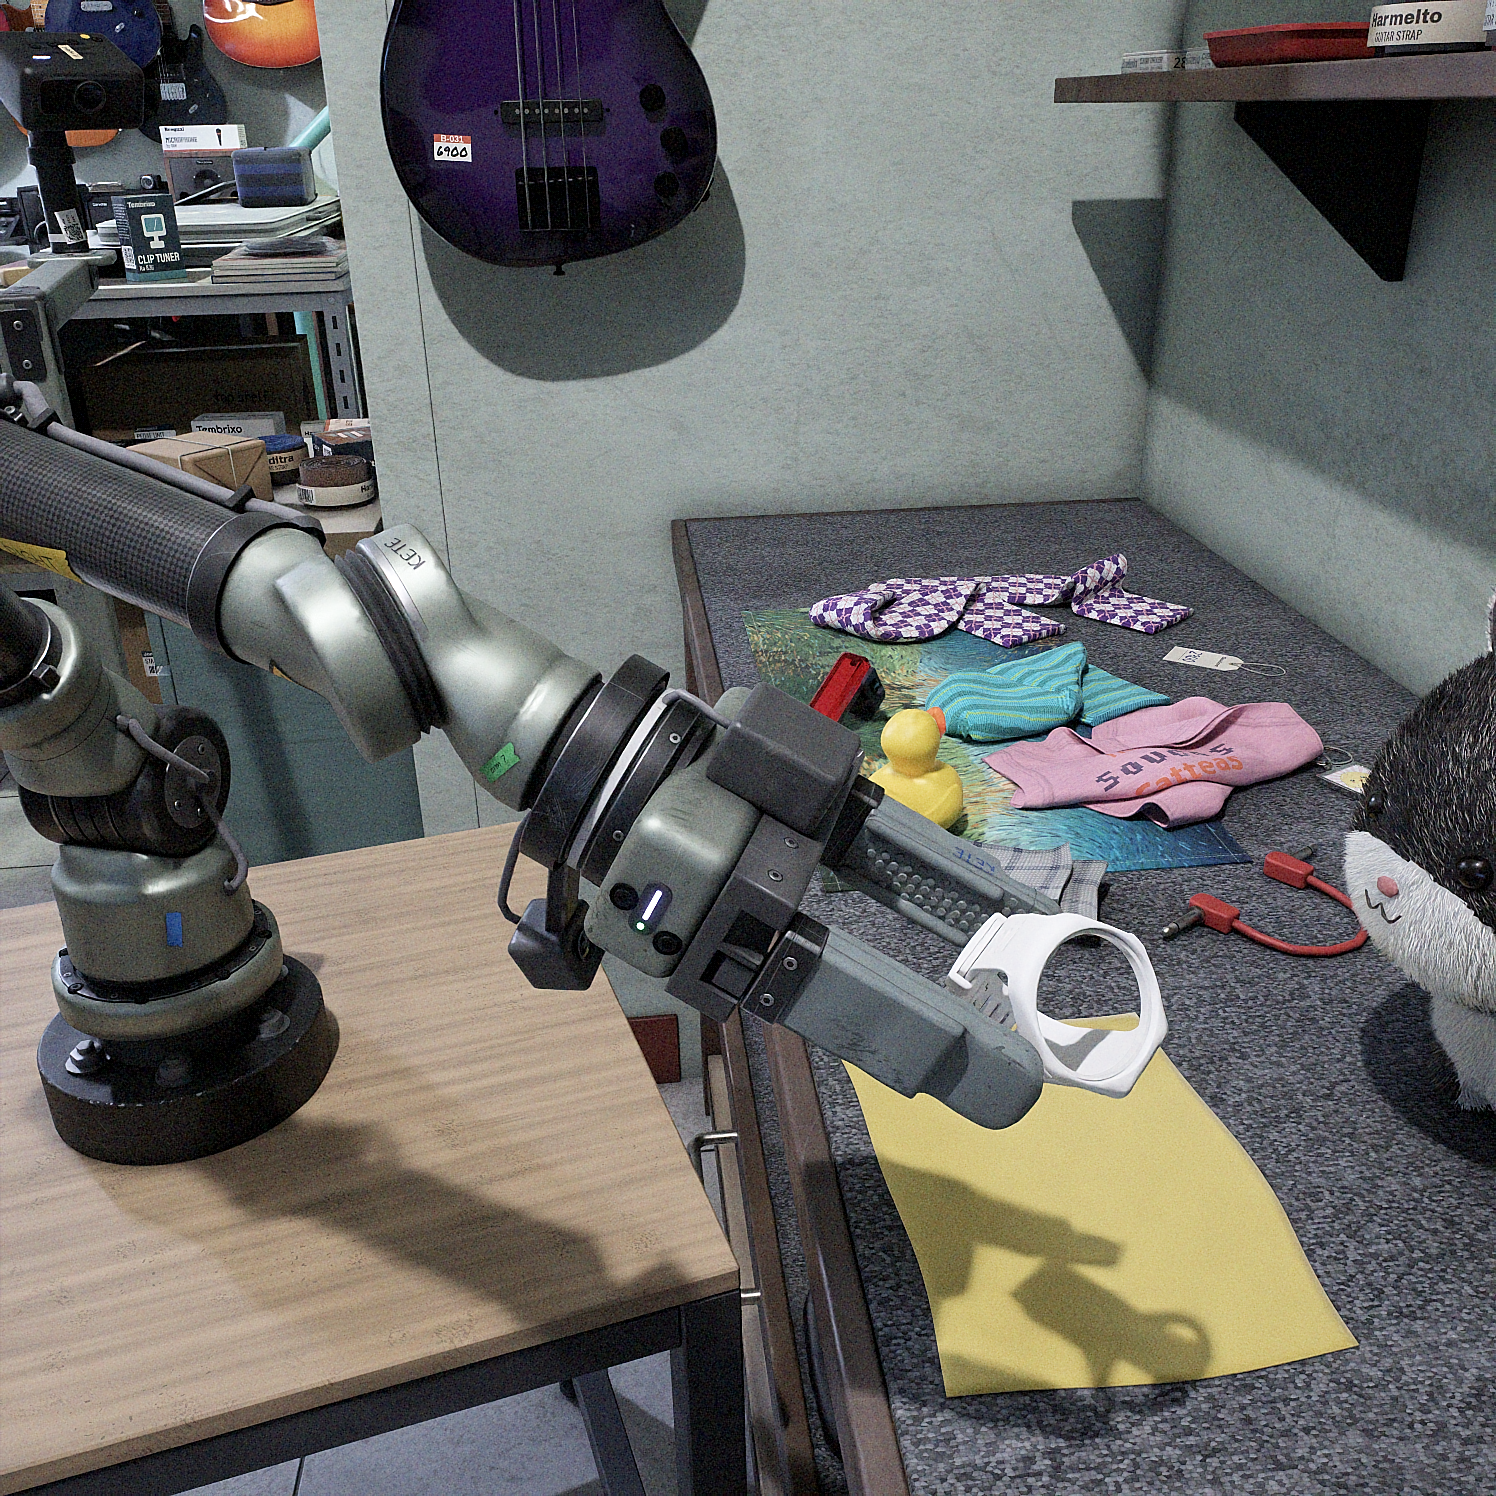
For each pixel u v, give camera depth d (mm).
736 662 1195
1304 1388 515
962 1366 525
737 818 391
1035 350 1586
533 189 1324
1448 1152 627
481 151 1320
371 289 1486
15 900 2434
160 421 3209
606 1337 737
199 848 825
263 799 1787
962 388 1595
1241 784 948
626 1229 774
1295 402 1275
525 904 1092
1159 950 780
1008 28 1447
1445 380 1046
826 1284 564
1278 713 985
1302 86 883
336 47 1390
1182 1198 604
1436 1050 663
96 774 747
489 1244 766
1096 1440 496
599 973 1003
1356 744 1020
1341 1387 515
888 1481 483
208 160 4378
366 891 1115
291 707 1740
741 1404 789
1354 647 1199
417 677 406
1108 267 1557
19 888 2472
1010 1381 519
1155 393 1599
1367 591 1173
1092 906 788
